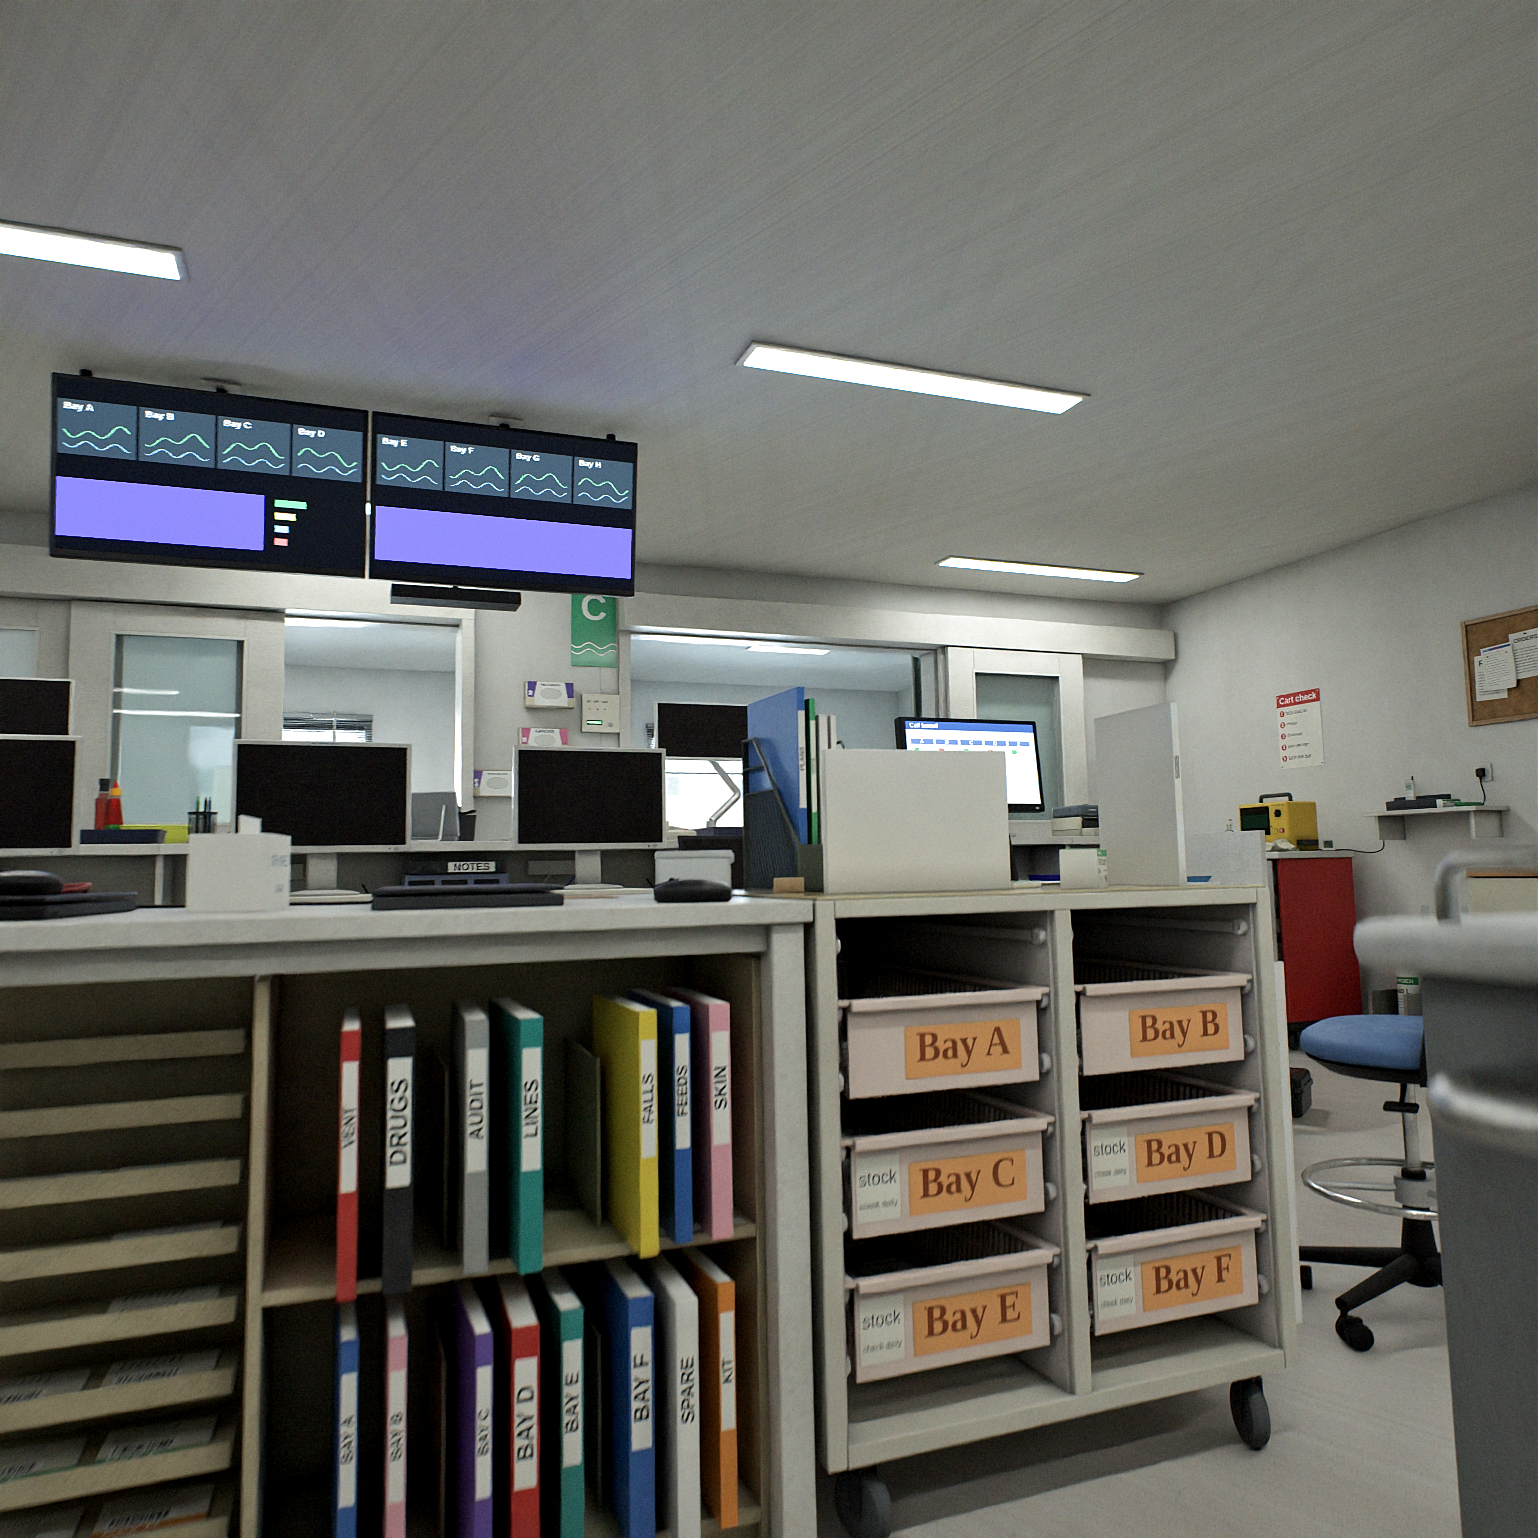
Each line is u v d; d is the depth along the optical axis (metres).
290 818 3.222
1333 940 5.637
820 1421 1.552
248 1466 1.334
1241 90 2.419
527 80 2.349
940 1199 1.648
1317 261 3.118
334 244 2.945
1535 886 4.409
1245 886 1.885
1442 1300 2.400
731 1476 1.510
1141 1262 1.761
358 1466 1.666
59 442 3.486
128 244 2.906
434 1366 1.607
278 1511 1.561
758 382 3.828
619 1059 1.573
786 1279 1.541
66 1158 1.502
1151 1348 1.832
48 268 3.035
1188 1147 1.813
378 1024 1.736
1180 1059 1.825
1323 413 4.184
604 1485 1.589
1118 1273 1.743
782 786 2.103
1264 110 2.485
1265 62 2.336
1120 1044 1.787
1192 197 2.806
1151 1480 1.723
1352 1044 2.254
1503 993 0.526
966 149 2.602
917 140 2.566
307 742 3.259
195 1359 1.478
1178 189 2.772
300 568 3.742
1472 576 5.280
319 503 3.756
